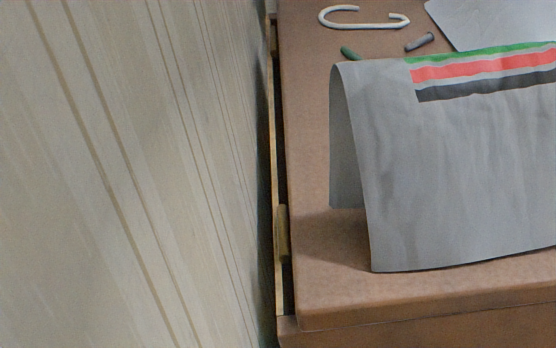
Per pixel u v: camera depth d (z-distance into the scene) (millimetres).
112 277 158
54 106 137
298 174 413
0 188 110
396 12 590
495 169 344
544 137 350
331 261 360
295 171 416
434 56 320
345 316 342
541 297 365
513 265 365
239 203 388
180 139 253
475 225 352
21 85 123
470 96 324
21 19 127
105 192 161
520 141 344
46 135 131
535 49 335
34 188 123
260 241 467
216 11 402
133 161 188
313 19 571
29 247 118
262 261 462
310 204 393
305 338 353
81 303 137
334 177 364
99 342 144
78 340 133
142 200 191
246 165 446
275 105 522
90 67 163
